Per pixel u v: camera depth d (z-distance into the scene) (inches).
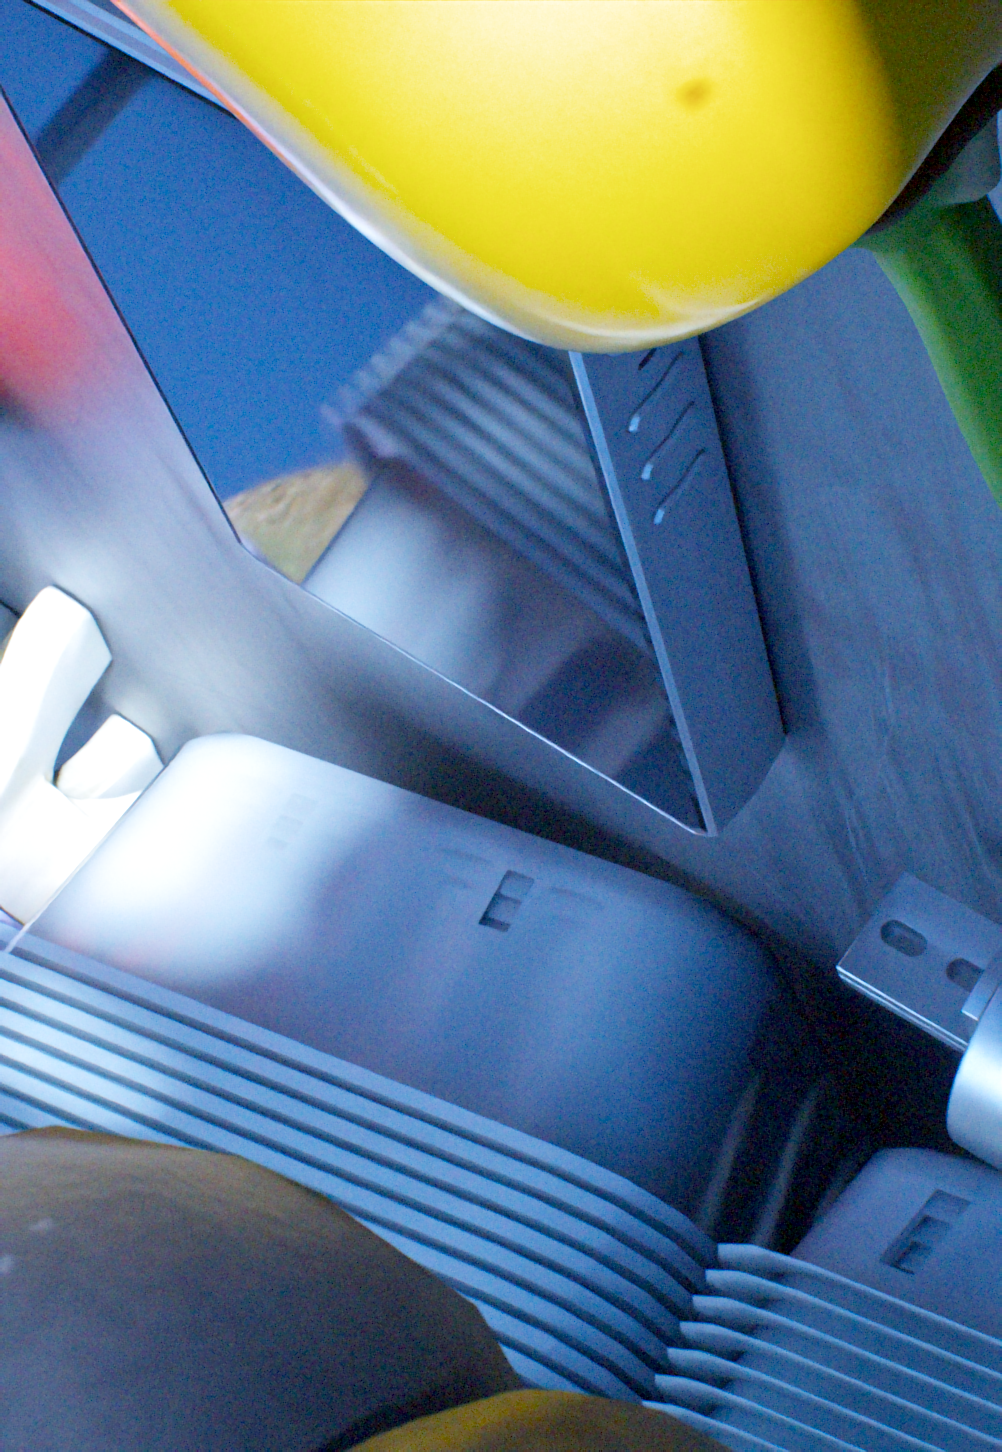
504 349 10.47
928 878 14.44
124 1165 2.11
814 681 13.18
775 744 13.82
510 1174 15.83
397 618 14.08
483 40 5.82
